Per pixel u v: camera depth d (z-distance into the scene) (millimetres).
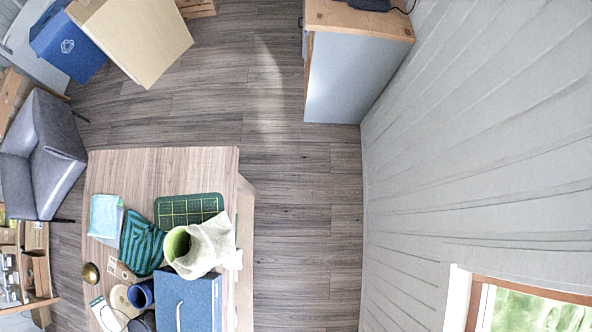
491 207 437
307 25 725
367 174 1485
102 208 634
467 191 537
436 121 690
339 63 947
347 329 1375
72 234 1434
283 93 1647
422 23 687
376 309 1136
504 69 357
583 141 179
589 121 160
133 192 665
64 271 1370
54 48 1095
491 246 422
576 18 122
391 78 1044
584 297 160
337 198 1525
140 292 569
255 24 1769
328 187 1537
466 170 543
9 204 777
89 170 675
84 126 1602
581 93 167
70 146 1083
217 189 672
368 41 786
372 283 1253
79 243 1425
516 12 265
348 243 1477
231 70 1680
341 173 1553
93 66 1620
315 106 1373
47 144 850
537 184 297
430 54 673
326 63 954
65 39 1137
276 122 1608
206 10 1719
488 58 406
